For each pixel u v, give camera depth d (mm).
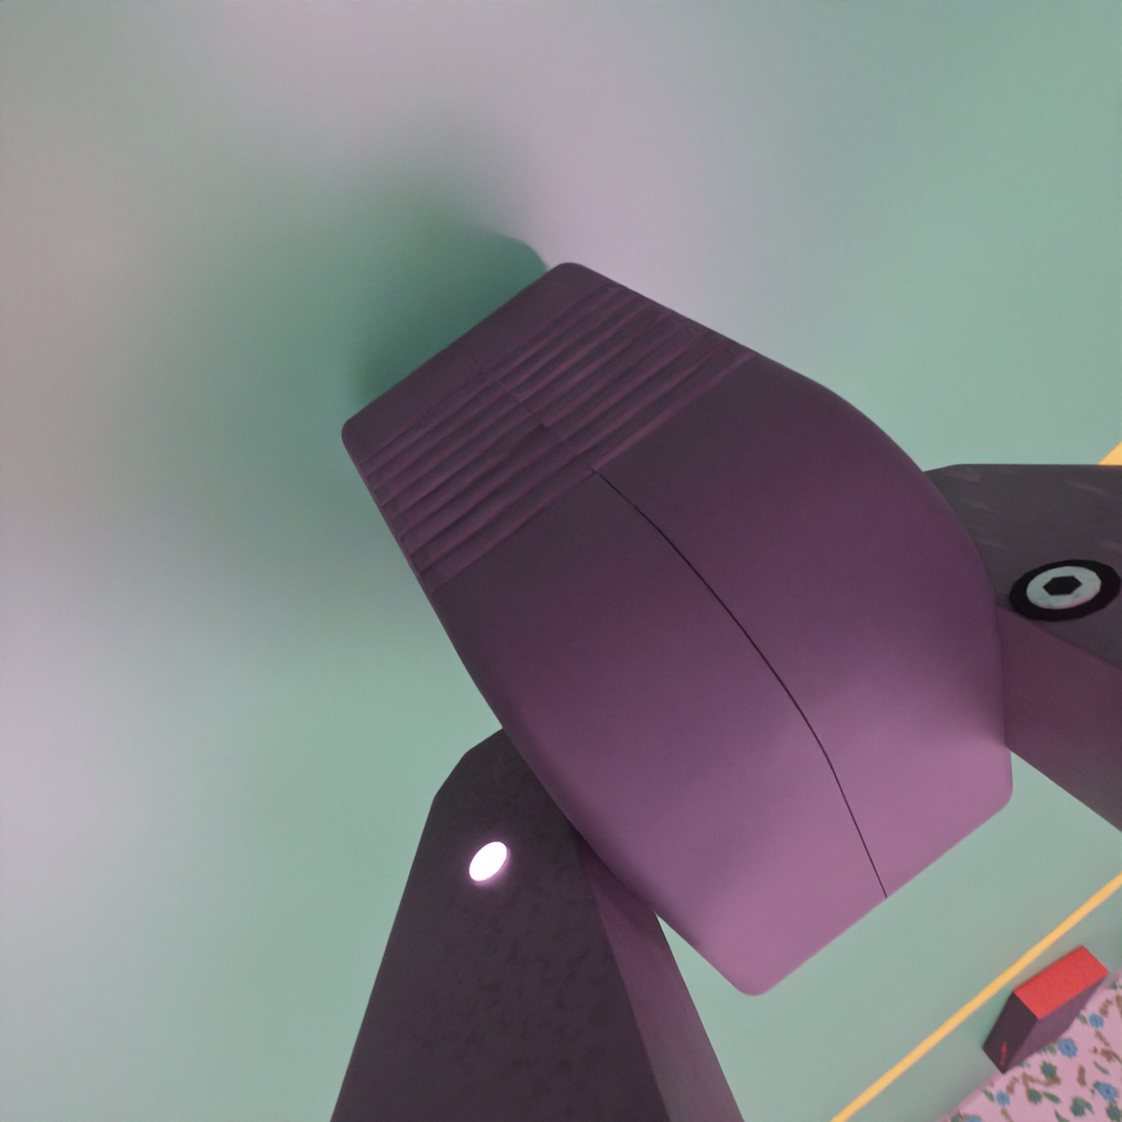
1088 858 442
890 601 67
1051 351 186
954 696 75
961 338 170
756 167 128
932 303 161
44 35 84
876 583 67
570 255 123
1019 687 75
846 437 69
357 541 134
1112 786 70
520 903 71
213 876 161
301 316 111
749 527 68
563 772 66
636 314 95
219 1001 184
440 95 103
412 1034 66
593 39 108
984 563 75
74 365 102
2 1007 156
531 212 117
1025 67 140
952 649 70
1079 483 77
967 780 87
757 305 143
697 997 306
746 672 66
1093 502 74
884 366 165
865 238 145
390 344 118
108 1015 170
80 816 140
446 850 83
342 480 127
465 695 164
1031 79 142
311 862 172
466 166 109
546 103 109
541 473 83
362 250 109
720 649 66
